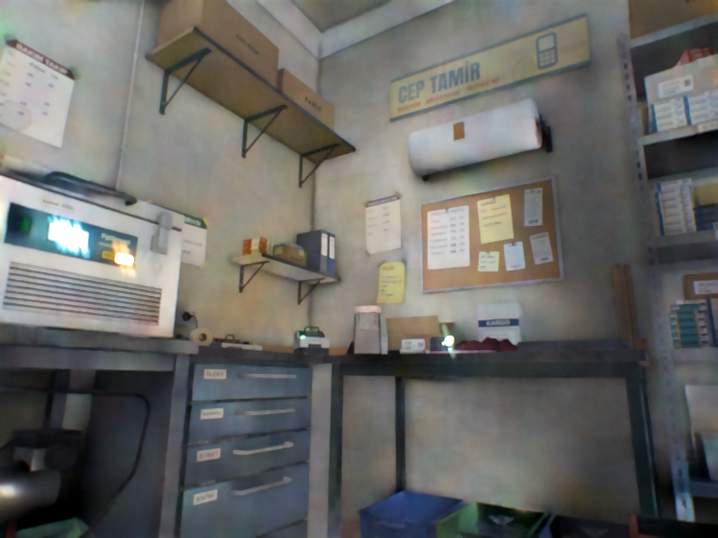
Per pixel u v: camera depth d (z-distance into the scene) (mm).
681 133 1452
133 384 1437
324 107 2454
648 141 1497
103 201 1095
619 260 1840
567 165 2020
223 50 1856
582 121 2023
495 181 2183
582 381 1826
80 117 1646
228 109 2251
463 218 2218
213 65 1933
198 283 1996
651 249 1562
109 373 1517
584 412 1802
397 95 2581
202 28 1786
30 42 1534
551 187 2026
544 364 1386
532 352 1378
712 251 1578
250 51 2010
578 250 1929
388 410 2246
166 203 1905
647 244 1438
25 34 1524
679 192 1457
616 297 1582
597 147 1968
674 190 1466
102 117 1715
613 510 1691
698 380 1634
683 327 1384
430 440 2106
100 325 1057
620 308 1570
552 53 2148
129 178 1779
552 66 2135
